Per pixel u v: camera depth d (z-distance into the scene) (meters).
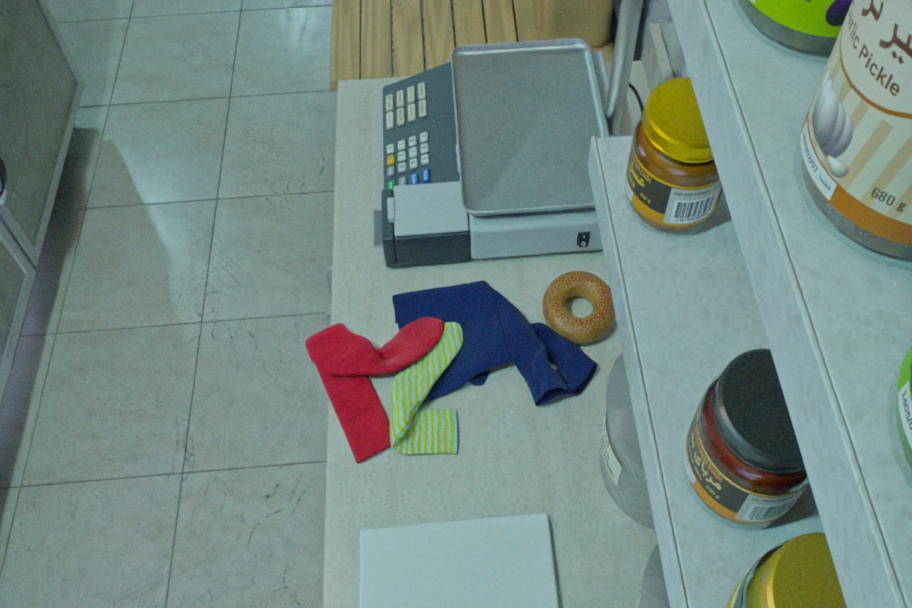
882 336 0.316
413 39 1.475
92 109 2.623
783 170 0.361
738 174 0.378
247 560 1.862
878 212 0.314
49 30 2.292
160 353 2.149
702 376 0.607
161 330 2.186
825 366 0.308
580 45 1.265
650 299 0.643
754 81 0.391
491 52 1.262
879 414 0.299
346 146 1.284
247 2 2.895
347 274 1.156
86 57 2.751
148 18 2.854
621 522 0.966
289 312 2.213
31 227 2.125
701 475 0.528
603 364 1.077
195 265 2.297
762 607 0.439
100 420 2.048
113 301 2.235
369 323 1.113
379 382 1.065
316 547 1.877
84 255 2.317
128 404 2.071
